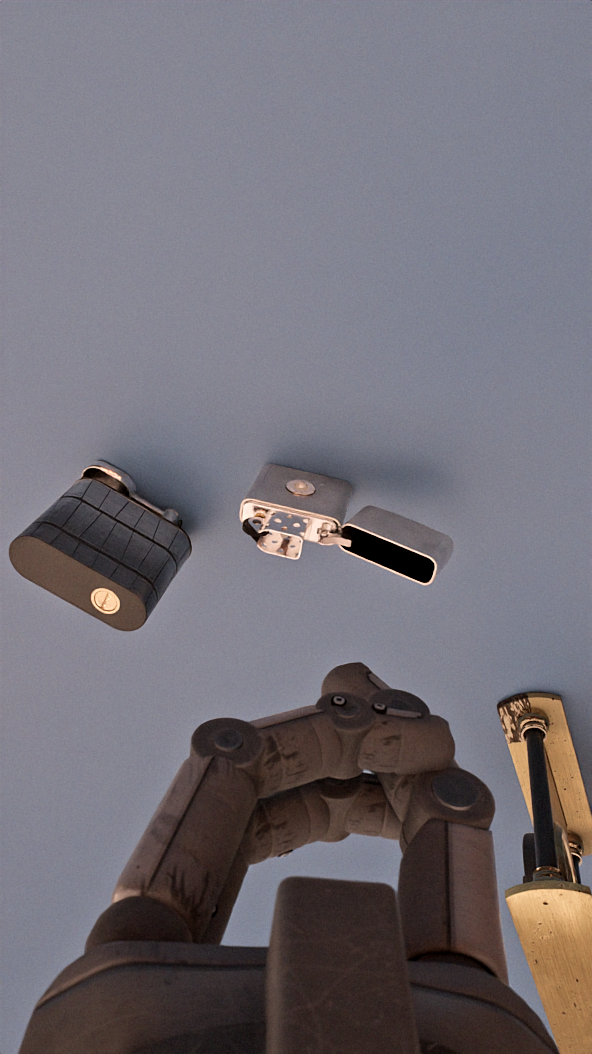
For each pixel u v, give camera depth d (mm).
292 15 236
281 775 149
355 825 167
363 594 340
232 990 94
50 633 394
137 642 384
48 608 385
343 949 80
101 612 290
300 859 443
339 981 77
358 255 267
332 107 246
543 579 316
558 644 331
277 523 276
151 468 330
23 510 357
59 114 265
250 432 311
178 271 284
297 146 254
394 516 291
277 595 350
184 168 265
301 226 266
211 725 151
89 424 325
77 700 415
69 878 505
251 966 98
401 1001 76
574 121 234
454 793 153
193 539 344
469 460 297
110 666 396
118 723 417
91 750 434
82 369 313
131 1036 90
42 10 250
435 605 334
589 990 282
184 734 411
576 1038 299
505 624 332
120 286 291
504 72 232
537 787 309
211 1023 90
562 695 344
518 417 284
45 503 352
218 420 311
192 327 294
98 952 103
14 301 304
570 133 236
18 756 451
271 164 258
